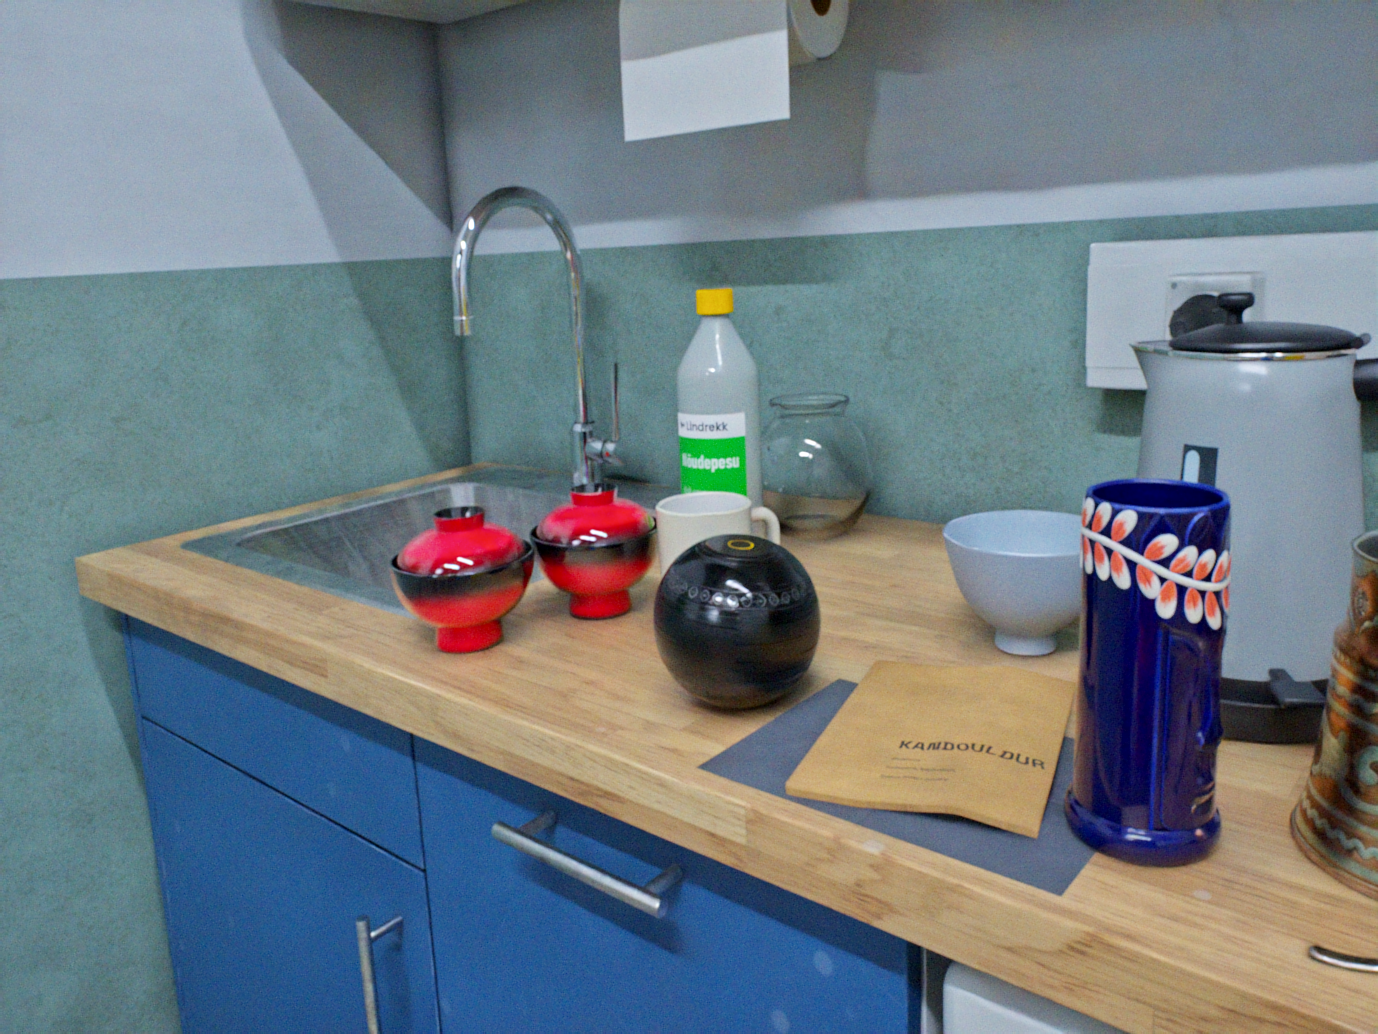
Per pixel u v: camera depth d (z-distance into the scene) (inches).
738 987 28.22
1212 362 26.39
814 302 50.27
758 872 24.84
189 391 54.87
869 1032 25.56
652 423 58.33
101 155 50.69
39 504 49.96
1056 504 44.32
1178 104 38.77
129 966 55.10
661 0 44.46
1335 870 20.78
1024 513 34.98
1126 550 20.63
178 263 53.88
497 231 63.84
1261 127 37.20
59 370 50.12
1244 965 18.53
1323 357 25.58
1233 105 37.64
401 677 33.43
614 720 29.54
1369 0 34.62
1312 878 20.86
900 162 46.22
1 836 49.96
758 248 51.81
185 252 54.09
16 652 49.77
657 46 44.91
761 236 51.58
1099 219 41.25
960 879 21.43
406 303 64.40
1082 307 42.24
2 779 49.79
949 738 26.70
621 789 27.48
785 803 24.69
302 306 59.24
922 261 46.35
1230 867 21.35
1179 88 38.66
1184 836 21.34
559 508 37.79
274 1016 47.93
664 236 55.51
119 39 50.85
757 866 24.83
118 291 51.81
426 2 57.40
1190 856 21.35
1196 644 20.69
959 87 43.95
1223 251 36.67
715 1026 29.06
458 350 67.67
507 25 60.32
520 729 29.83
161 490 54.22
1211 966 18.55
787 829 24.03
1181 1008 18.77
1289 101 36.53
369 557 57.46
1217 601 20.73
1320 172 36.30
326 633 37.79
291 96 57.68
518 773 30.25
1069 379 43.07
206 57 54.04
